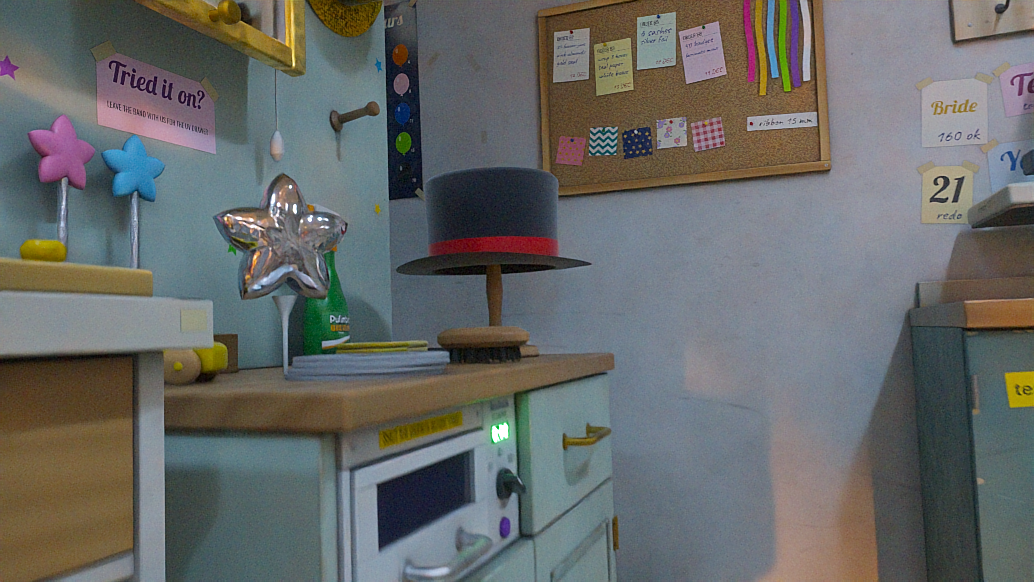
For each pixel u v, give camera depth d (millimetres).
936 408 1407
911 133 1724
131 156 783
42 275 350
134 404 414
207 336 428
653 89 1941
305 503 518
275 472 528
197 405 546
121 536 400
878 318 1732
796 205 1809
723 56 1877
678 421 1890
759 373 1823
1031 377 1089
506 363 882
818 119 1791
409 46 2224
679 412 1890
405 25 2232
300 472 520
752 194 1847
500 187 1032
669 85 1926
